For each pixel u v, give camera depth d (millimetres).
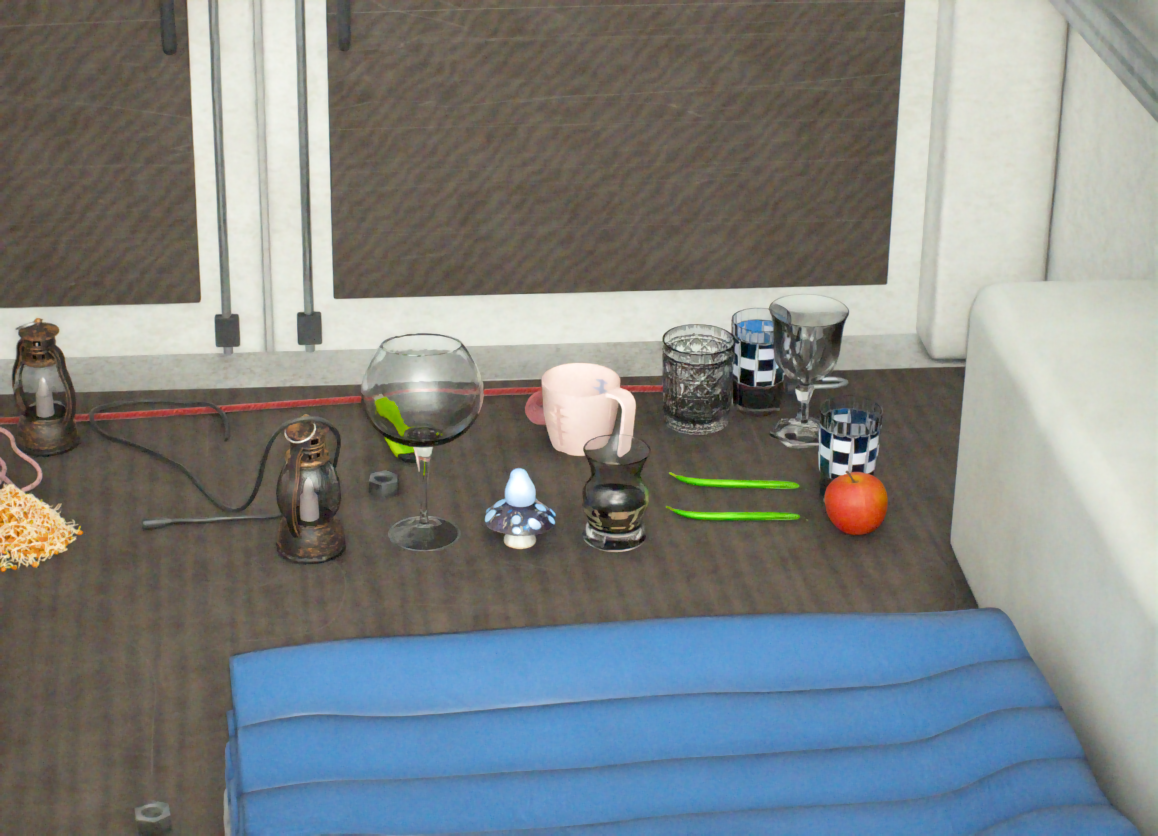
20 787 2236
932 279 3035
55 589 2555
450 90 2950
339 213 3002
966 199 2978
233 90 2944
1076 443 2182
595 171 3007
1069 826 1899
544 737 2087
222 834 2178
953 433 2893
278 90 2948
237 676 2120
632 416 2810
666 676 2142
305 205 2997
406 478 2784
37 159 2941
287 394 2972
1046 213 2994
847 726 2106
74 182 2957
